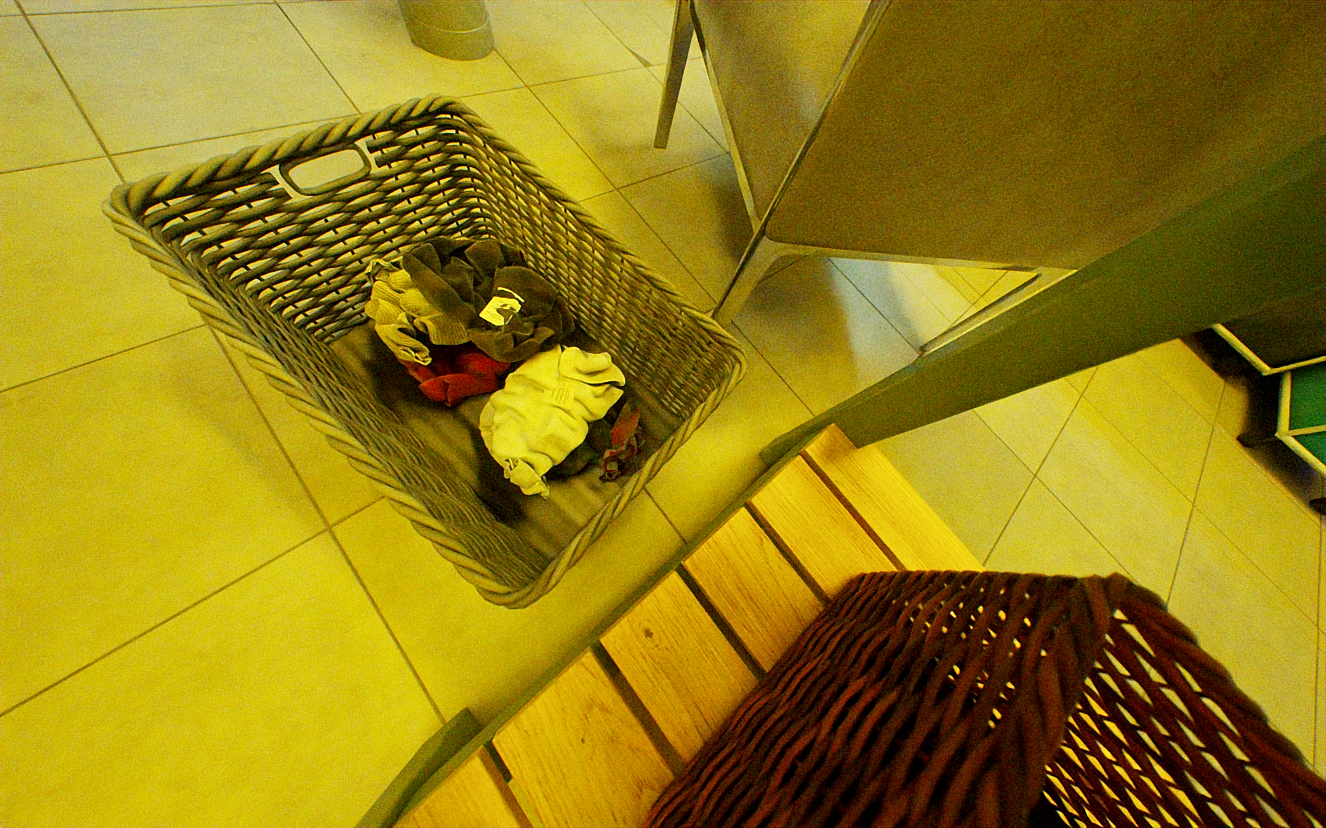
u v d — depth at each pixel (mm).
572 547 300
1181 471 950
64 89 595
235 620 420
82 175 554
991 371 290
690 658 327
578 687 299
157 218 339
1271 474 1048
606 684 305
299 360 391
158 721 379
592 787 279
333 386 398
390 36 820
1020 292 666
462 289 419
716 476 629
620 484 577
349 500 488
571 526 537
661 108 822
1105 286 217
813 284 865
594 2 1076
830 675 275
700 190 888
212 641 409
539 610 496
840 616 340
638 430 538
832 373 778
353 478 498
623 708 302
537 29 961
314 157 395
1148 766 249
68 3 654
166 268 300
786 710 277
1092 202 441
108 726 370
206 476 461
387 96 756
